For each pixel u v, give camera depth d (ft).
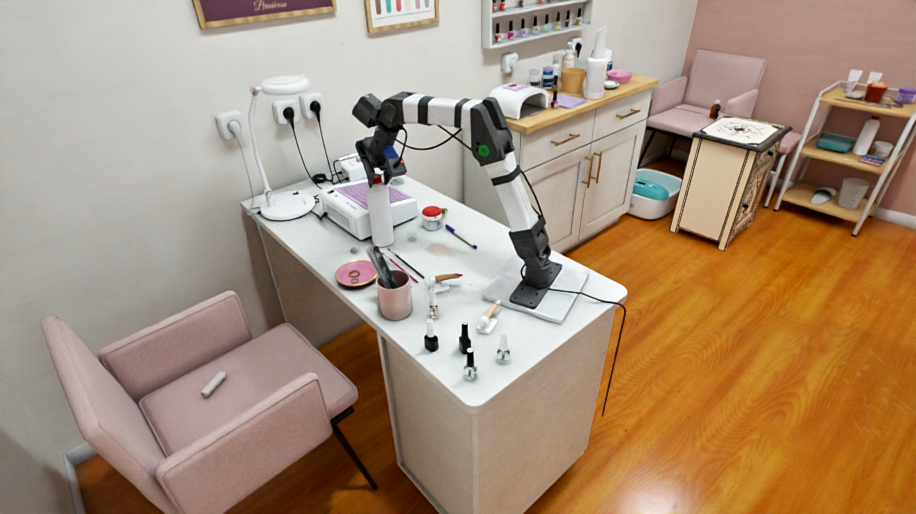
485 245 4.669
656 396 6.201
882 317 7.303
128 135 4.666
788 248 8.892
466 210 5.258
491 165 3.566
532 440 4.110
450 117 3.557
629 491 5.175
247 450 3.674
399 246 4.696
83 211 4.675
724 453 5.513
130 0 4.267
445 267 4.384
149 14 4.395
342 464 5.528
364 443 5.747
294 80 4.661
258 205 5.486
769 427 5.779
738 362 6.639
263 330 6.609
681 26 10.624
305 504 5.153
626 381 6.417
